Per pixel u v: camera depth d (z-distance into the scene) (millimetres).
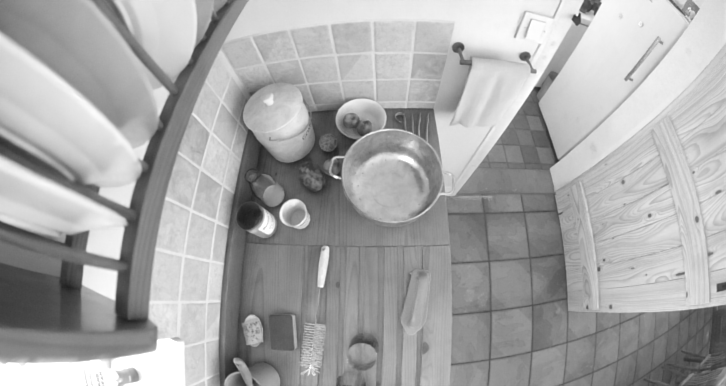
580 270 1128
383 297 610
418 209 645
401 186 683
